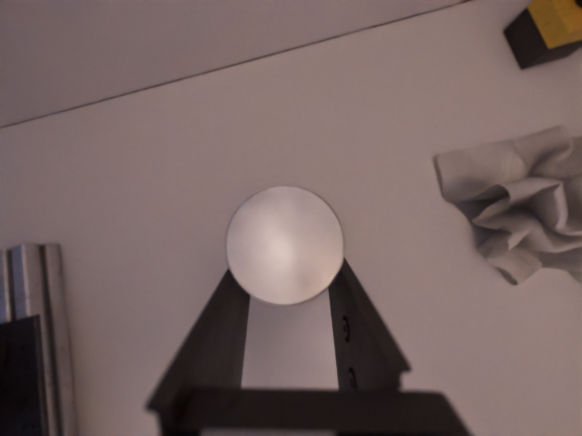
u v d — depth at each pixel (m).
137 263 0.283
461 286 0.262
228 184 0.293
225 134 0.303
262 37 0.289
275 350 0.261
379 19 0.308
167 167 0.300
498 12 0.312
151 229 0.288
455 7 0.316
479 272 0.263
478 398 0.244
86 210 0.296
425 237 0.272
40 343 0.232
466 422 0.242
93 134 0.312
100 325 0.274
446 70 0.302
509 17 0.310
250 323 0.266
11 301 0.246
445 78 0.301
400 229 0.274
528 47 0.283
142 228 0.289
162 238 0.286
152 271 0.280
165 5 0.228
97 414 0.259
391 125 0.294
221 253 0.280
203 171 0.297
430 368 0.251
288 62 0.315
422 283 0.264
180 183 0.296
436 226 0.273
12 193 0.304
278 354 0.260
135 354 0.267
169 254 0.283
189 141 0.304
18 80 0.263
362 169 0.288
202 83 0.316
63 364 0.259
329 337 0.260
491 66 0.300
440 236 0.271
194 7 0.237
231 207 0.288
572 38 0.257
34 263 0.257
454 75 0.301
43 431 0.217
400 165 0.286
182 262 0.280
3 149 0.315
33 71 0.258
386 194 0.281
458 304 0.259
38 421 0.218
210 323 0.052
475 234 0.270
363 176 0.286
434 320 0.258
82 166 0.306
